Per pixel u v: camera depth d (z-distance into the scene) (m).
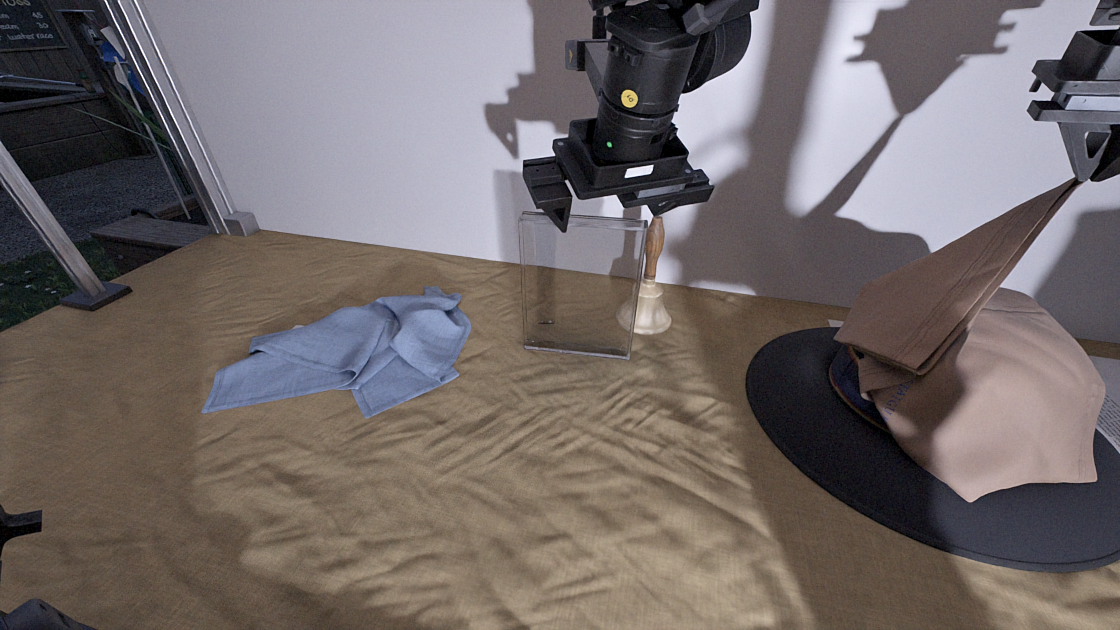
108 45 1.278
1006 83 0.487
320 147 0.745
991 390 0.366
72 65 5.103
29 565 0.356
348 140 0.725
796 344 0.549
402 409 0.498
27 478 0.421
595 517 0.396
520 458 0.447
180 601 0.336
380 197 0.773
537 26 0.565
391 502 0.405
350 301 0.678
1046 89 0.482
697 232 0.670
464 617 0.330
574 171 0.349
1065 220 0.546
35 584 0.345
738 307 0.677
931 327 0.376
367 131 0.707
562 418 0.491
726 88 0.554
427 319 0.594
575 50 0.382
